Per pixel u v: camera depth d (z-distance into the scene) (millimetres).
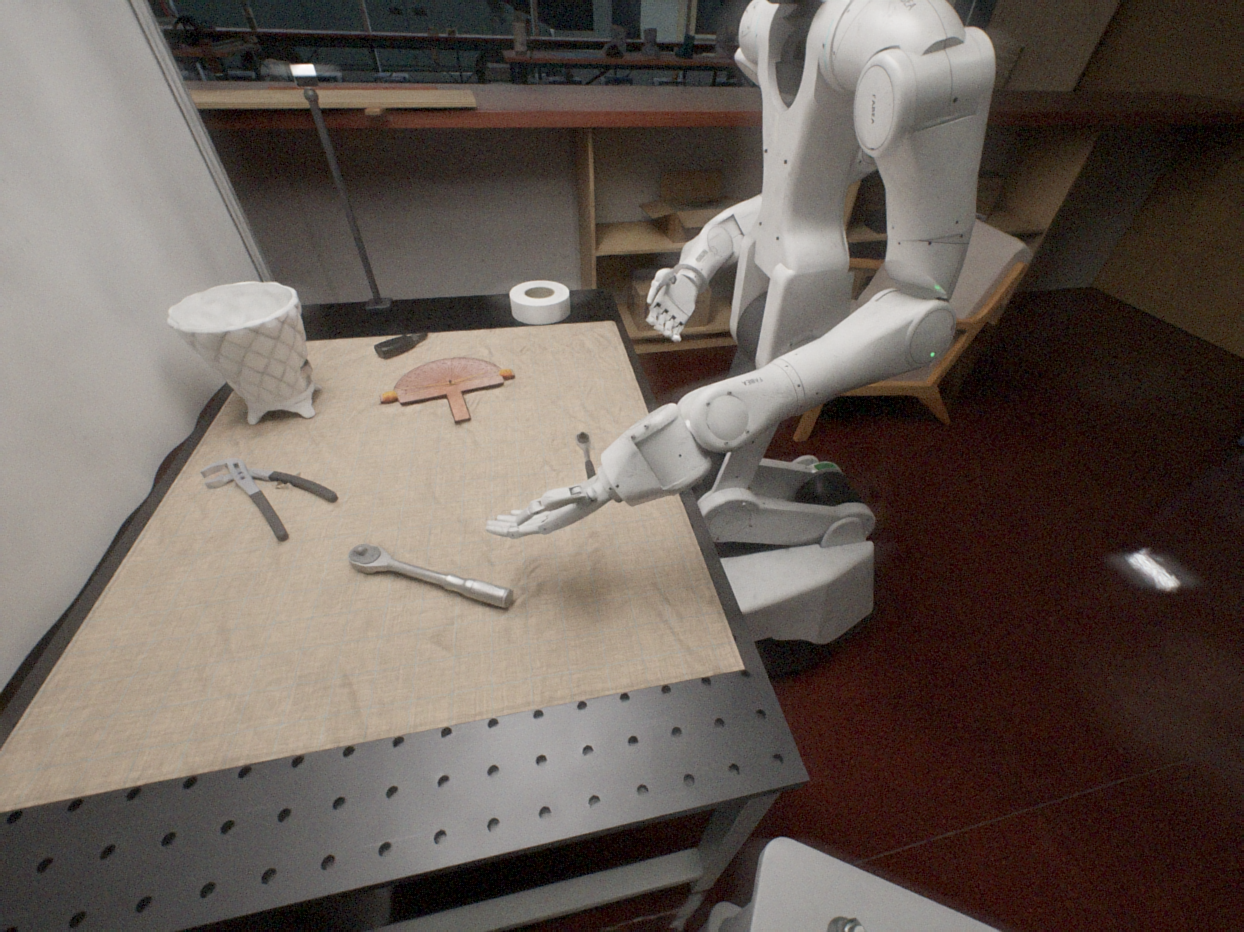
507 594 699
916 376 2157
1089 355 2890
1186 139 3019
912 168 553
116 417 819
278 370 926
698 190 2484
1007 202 2939
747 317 984
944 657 1504
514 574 755
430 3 7805
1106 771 1290
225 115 1637
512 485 892
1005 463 2167
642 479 620
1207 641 1571
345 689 623
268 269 1294
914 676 1458
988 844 1168
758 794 563
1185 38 2968
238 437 963
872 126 556
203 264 1074
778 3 676
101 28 880
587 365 1192
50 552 677
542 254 2619
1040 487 2063
